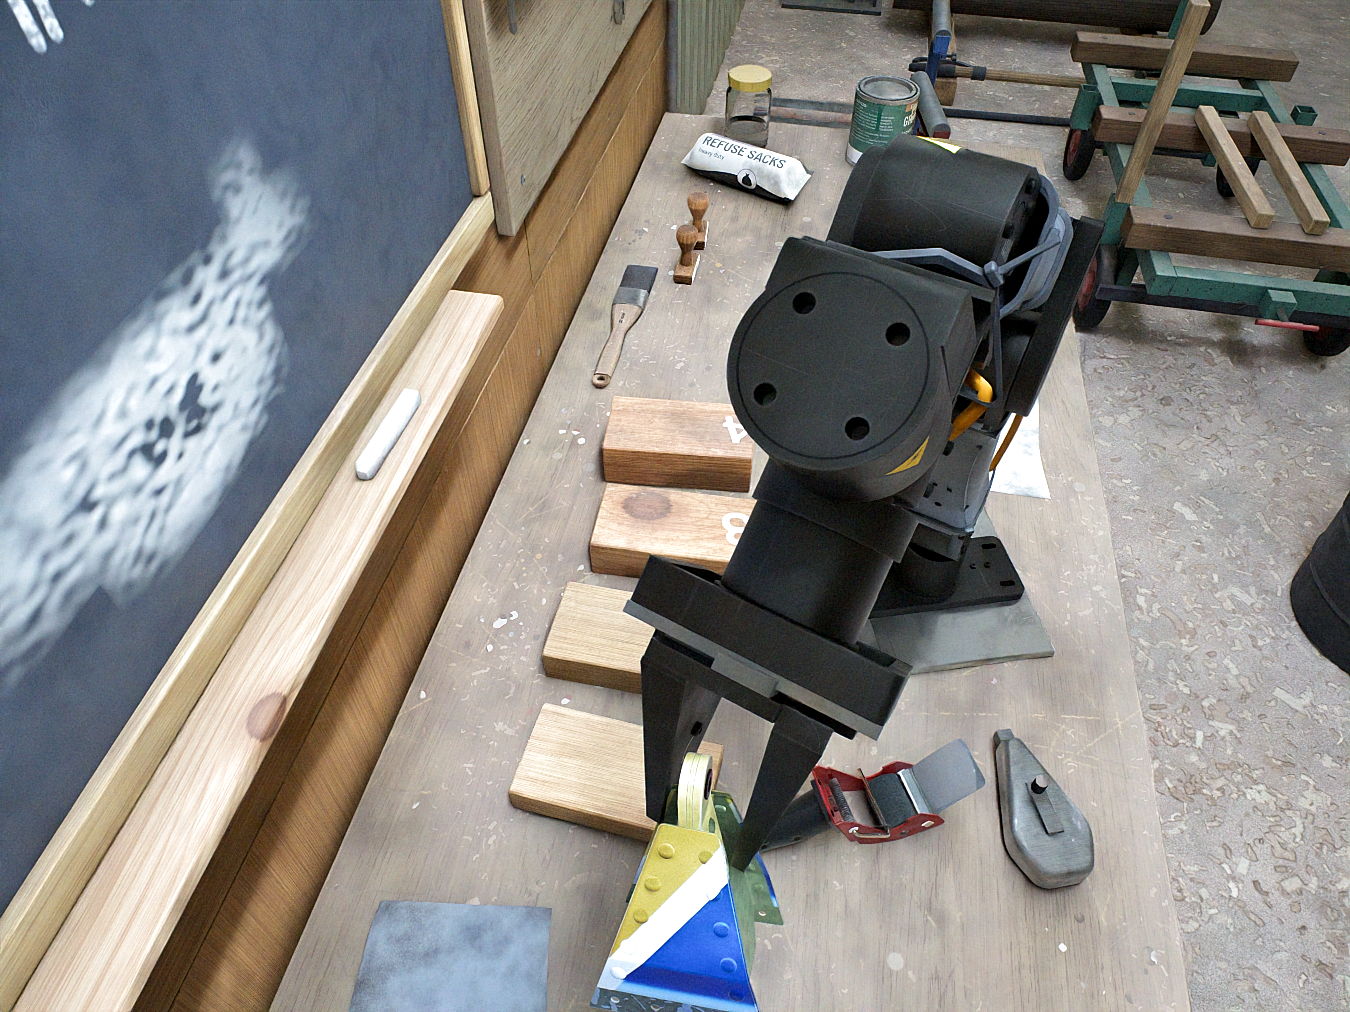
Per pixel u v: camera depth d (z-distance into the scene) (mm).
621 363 1144
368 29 571
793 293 260
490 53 770
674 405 1010
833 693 306
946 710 816
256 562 519
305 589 535
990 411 573
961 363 284
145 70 393
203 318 456
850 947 680
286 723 629
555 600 895
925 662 839
